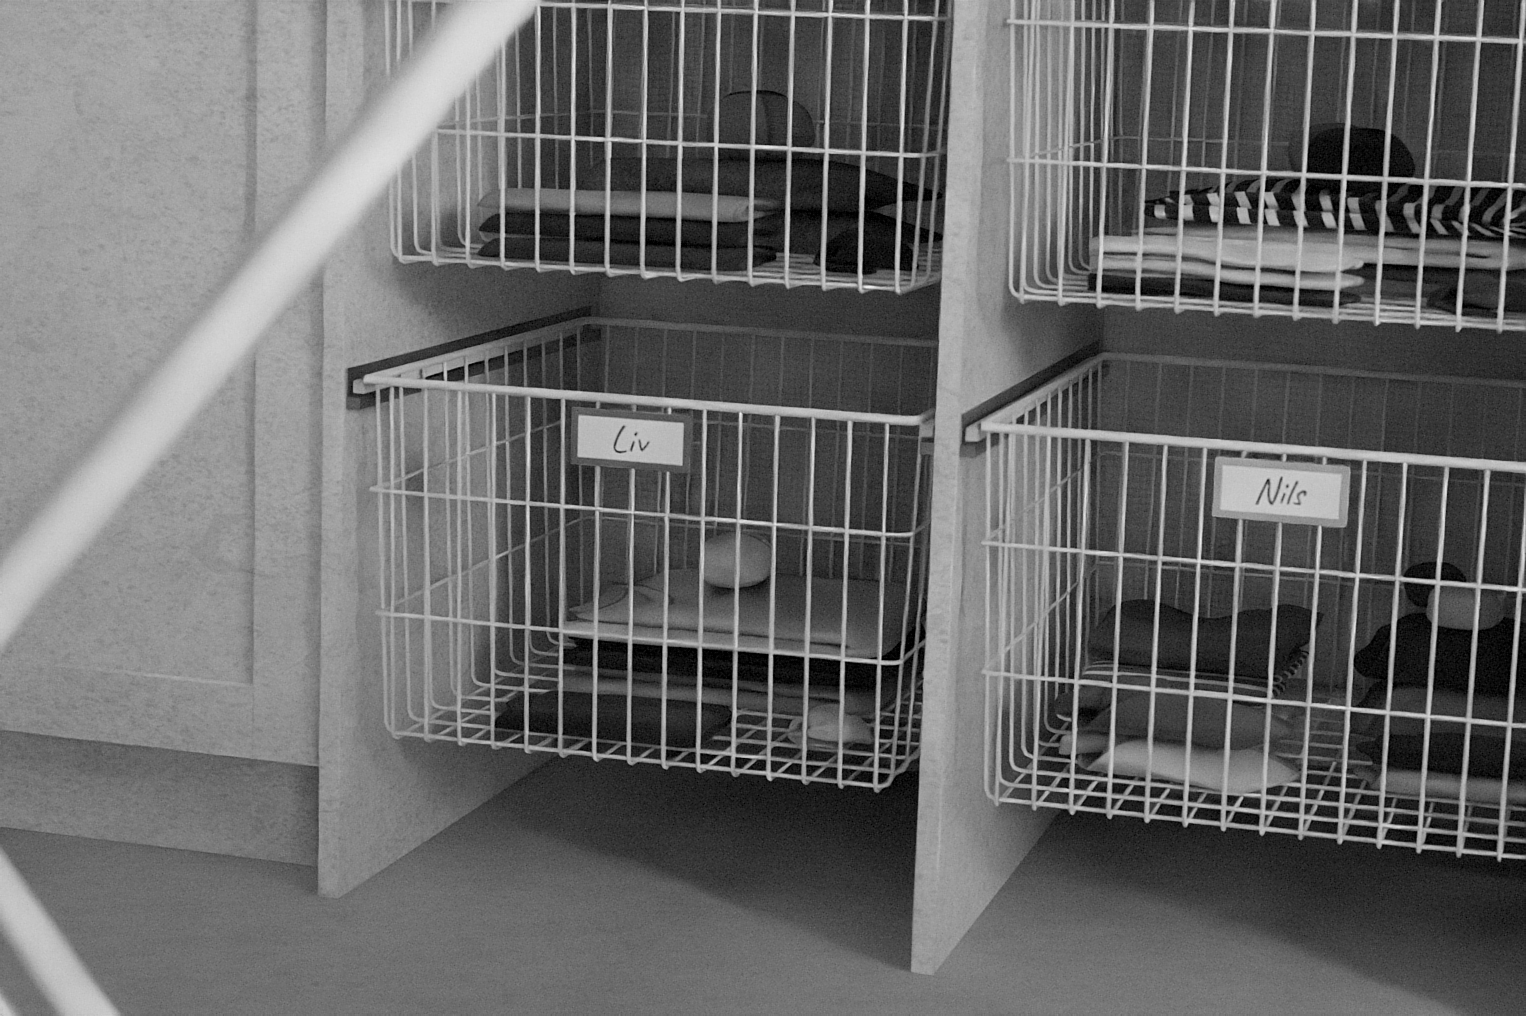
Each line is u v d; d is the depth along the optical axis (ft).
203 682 7.918
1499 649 8.012
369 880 8.041
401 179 7.877
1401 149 7.652
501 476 8.751
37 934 3.774
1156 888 8.226
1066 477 8.263
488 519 8.486
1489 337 8.705
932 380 8.899
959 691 7.445
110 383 7.888
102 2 7.723
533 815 8.726
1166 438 7.061
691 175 8.062
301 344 7.684
